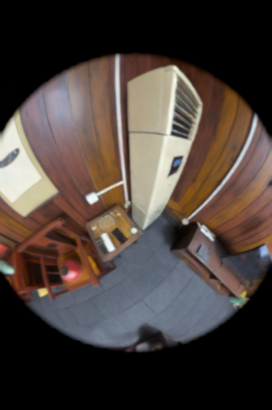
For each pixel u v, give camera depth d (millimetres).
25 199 215
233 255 304
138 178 631
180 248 826
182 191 901
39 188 275
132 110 275
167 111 180
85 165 440
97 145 403
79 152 358
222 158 358
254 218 216
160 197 751
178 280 754
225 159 340
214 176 494
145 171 517
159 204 903
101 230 640
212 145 373
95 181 575
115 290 694
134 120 318
